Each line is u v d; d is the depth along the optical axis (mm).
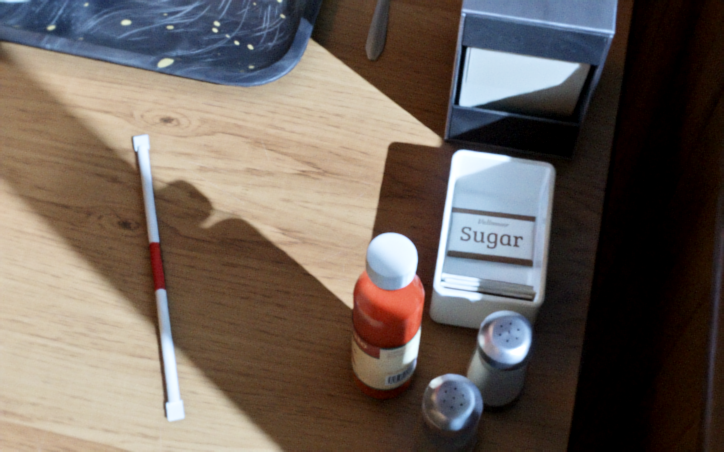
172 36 886
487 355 667
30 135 839
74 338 755
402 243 600
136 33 887
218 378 741
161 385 738
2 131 841
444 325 763
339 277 781
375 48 883
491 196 810
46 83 864
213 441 719
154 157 830
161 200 811
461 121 815
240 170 825
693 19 1030
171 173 823
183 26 891
